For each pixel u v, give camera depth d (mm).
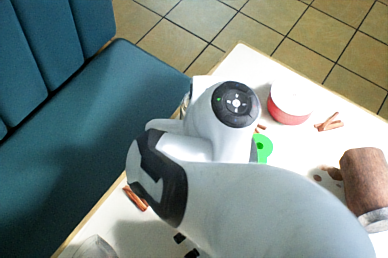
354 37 2424
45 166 1366
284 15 2470
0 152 1378
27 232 1253
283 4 2517
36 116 1458
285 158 1119
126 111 1498
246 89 581
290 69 1279
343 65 2308
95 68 1584
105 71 1581
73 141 1420
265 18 2445
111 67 1593
